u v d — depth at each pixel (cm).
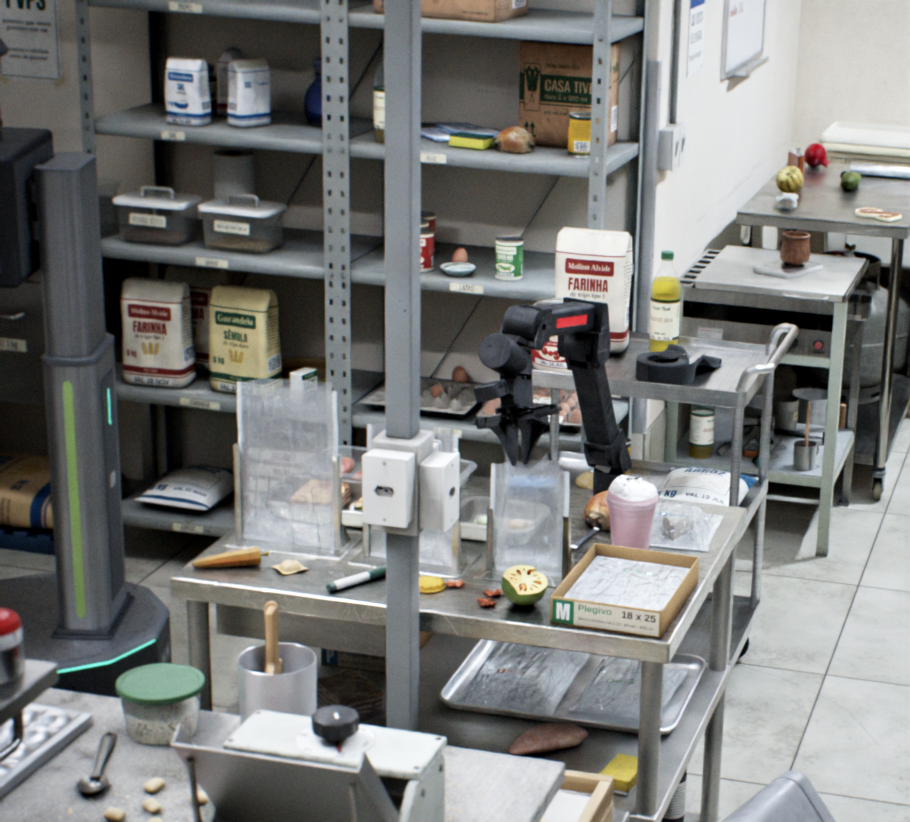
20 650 188.2
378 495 317.4
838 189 678.8
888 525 638.0
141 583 562.9
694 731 374.9
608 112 531.6
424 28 507.5
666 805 350.7
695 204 616.2
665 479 499.7
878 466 652.7
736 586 582.4
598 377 375.4
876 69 776.4
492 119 558.7
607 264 492.3
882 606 573.4
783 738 489.8
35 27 578.8
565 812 314.3
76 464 450.2
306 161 574.4
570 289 495.4
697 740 375.1
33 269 440.8
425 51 556.5
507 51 551.6
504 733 370.3
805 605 571.3
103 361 452.3
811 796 288.7
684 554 368.3
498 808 265.4
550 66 526.2
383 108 521.1
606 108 505.1
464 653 403.4
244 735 222.5
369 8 523.7
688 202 605.3
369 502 317.7
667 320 497.4
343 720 219.9
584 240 493.7
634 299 561.5
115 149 585.9
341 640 355.4
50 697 290.3
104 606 463.6
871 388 706.6
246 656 277.2
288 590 342.9
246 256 542.6
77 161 438.5
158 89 574.8
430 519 321.8
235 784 210.0
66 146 589.0
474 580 351.3
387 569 327.9
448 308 579.6
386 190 306.9
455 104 559.6
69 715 281.4
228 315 551.9
